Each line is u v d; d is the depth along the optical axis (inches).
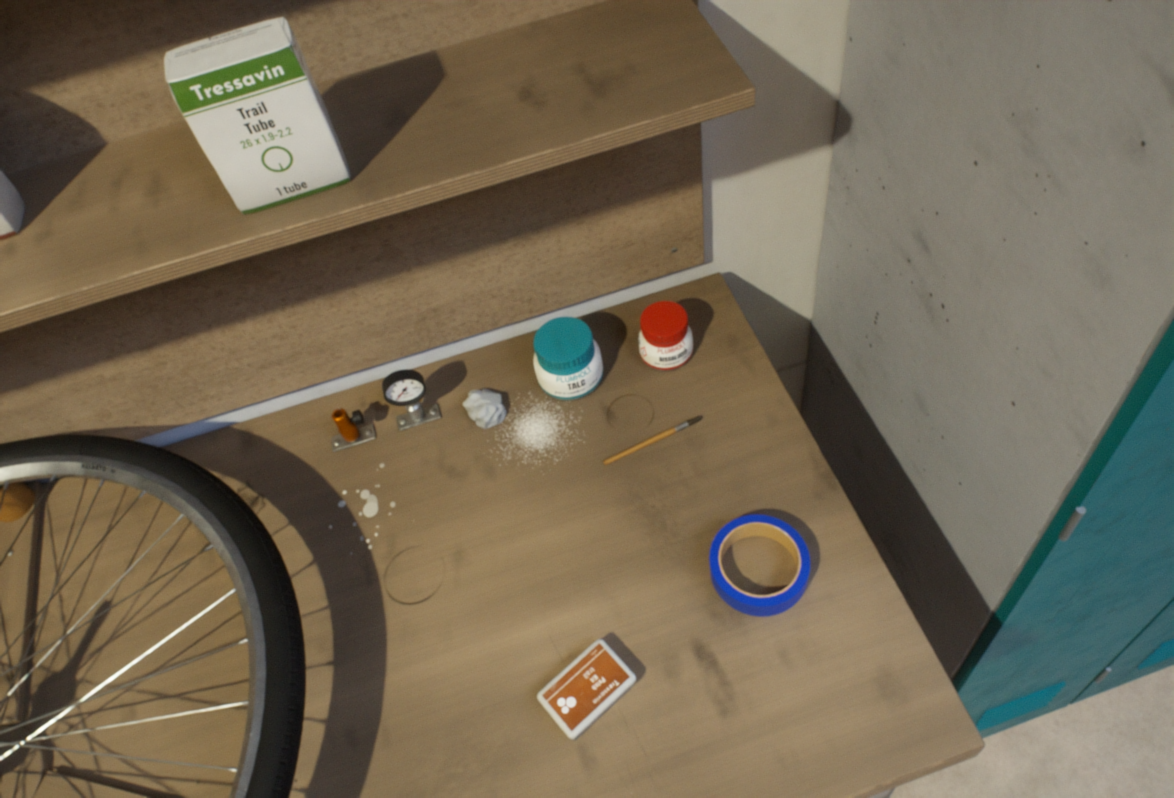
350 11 29.95
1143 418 27.45
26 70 28.27
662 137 37.79
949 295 35.66
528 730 32.90
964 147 31.44
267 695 30.63
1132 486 31.80
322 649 35.79
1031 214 28.92
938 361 38.30
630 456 39.31
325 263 37.62
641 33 30.81
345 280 38.63
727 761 31.43
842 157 41.25
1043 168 27.60
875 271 41.57
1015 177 29.13
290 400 44.34
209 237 27.24
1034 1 25.60
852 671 32.71
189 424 43.55
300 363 41.62
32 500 41.24
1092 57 24.08
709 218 43.28
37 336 36.14
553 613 35.44
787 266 47.78
